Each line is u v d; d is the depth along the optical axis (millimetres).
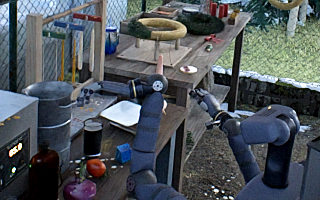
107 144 1840
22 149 1440
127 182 1475
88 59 2413
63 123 1586
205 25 2992
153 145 1503
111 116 1880
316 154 1203
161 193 1385
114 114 1898
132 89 1493
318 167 1203
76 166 1681
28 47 1703
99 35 2184
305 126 3671
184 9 3380
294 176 1424
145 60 2444
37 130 1556
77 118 2008
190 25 2992
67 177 1622
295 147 3359
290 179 1407
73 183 1471
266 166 1370
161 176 2205
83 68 2420
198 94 1963
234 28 3218
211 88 3573
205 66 2477
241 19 3464
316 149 1202
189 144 2830
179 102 2326
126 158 1736
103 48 2216
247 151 1828
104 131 1933
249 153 1835
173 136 2182
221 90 3706
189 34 2989
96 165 1600
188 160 3068
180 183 2443
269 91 3917
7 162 1377
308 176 1227
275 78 3997
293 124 1342
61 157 1613
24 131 1437
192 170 2964
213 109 1914
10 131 1375
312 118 3830
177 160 2393
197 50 2709
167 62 2447
